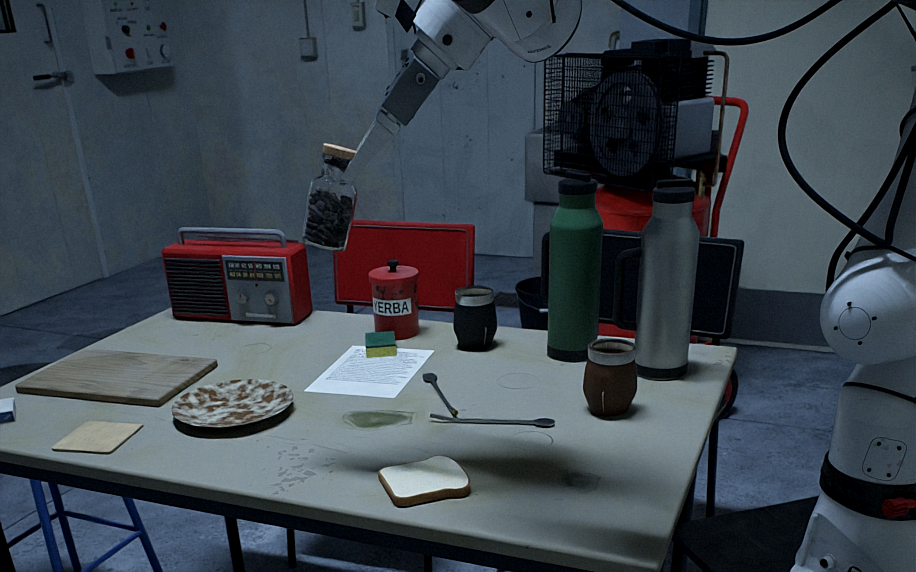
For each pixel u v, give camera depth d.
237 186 5.849
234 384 1.587
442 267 2.366
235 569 2.376
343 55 5.174
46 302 4.886
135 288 5.057
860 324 0.880
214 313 1.948
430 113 5.110
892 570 0.989
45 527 2.015
